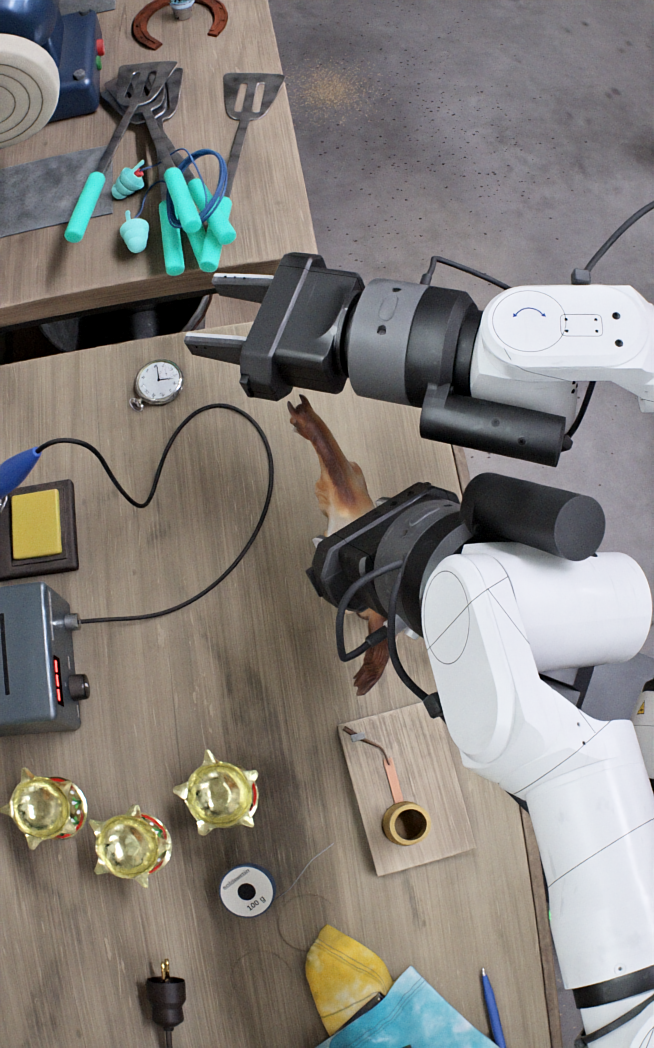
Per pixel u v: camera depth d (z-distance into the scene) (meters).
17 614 0.701
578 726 0.395
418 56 2.070
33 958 0.690
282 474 0.834
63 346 1.365
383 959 0.695
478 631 0.417
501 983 0.685
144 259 0.855
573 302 0.529
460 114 1.996
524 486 0.465
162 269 0.850
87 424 0.852
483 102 2.013
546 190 1.919
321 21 2.119
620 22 2.160
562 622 0.436
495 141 1.967
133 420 0.853
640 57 2.105
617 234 0.526
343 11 2.136
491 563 0.438
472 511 0.498
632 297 0.528
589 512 0.431
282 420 0.852
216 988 0.686
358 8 2.141
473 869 0.720
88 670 0.776
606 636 0.449
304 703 0.768
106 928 0.702
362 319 0.580
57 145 0.911
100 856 0.678
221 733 0.759
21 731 0.722
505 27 2.124
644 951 0.338
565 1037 1.348
